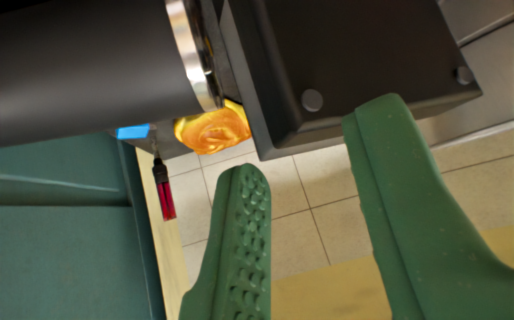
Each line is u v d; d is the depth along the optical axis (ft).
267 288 0.197
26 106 0.488
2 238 0.953
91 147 1.617
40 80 0.463
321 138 0.326
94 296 1.284
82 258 1.270
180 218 1.672
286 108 0.271
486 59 0.823
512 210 1.505
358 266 1.546
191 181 1.712
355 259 1.554
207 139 1.122
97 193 1.568
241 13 0.327
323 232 1.568
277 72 0.278
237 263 0.183
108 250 1.472
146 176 1.784
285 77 0.275
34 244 1.055
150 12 0.427
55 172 1.275
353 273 1.541
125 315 1.476
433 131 0.946
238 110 1.144
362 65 0.313
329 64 0.298
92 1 0.448
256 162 1.692
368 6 0.346
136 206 1.930
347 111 0.286
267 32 0.287
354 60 0.312
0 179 1.039
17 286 0.959
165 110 0.528
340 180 1.616
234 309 0.166
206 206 1.669
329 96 0.284
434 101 0.332
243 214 0.209
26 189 1.126
